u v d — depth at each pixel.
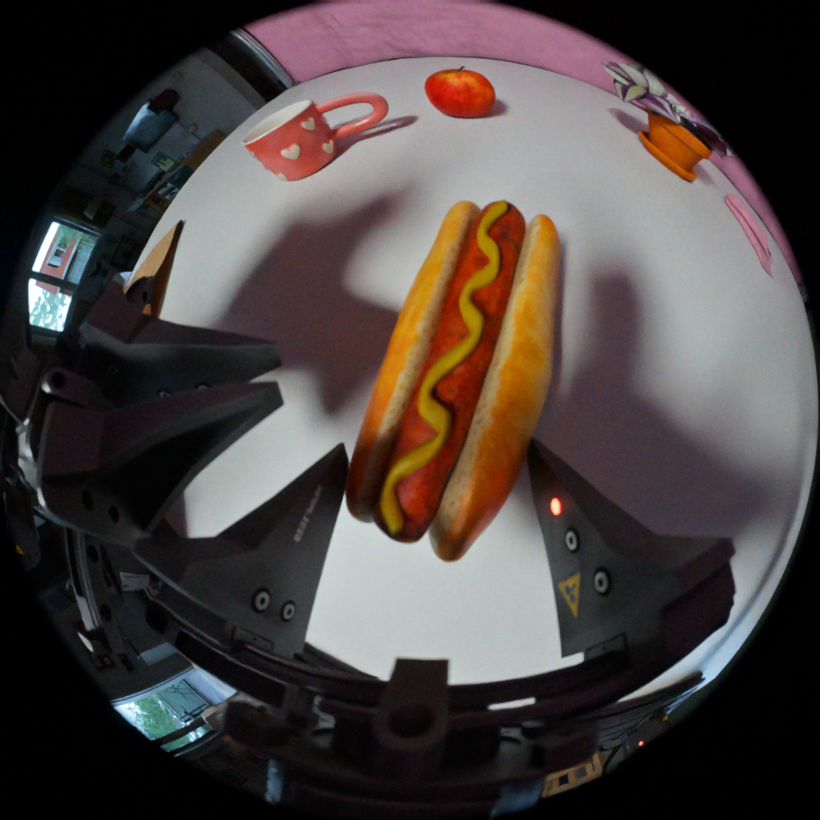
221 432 0.070
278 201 0.177
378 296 0.146
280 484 0.154
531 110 0.126
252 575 0.052
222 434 0.069
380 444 0.095
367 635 0.136
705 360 0.094
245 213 0.188
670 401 0.103
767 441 0.059
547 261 0.083
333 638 0.141
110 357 0.051
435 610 0.127
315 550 0.081
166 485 0.065
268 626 0.052
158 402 0.050
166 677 0.872
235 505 0.163
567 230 0.121
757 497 0.060
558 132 0.120
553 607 0.111
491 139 0.135
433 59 0.167
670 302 0.103
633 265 0.110
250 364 0.076
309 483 0.081
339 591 0.141
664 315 0.104
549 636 0.109
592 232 0.117
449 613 0.126
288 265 0.164
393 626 0.132
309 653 0.141
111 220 1.209
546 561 0.116
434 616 0.127
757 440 0.068
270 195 0.181
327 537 0.089
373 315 0.146
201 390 0.058
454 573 0.127
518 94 0.129
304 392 0.153
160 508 0.062
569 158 0.119
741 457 0.076
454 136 0.142
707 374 0.093
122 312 0.051
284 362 0.158
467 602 0.124
